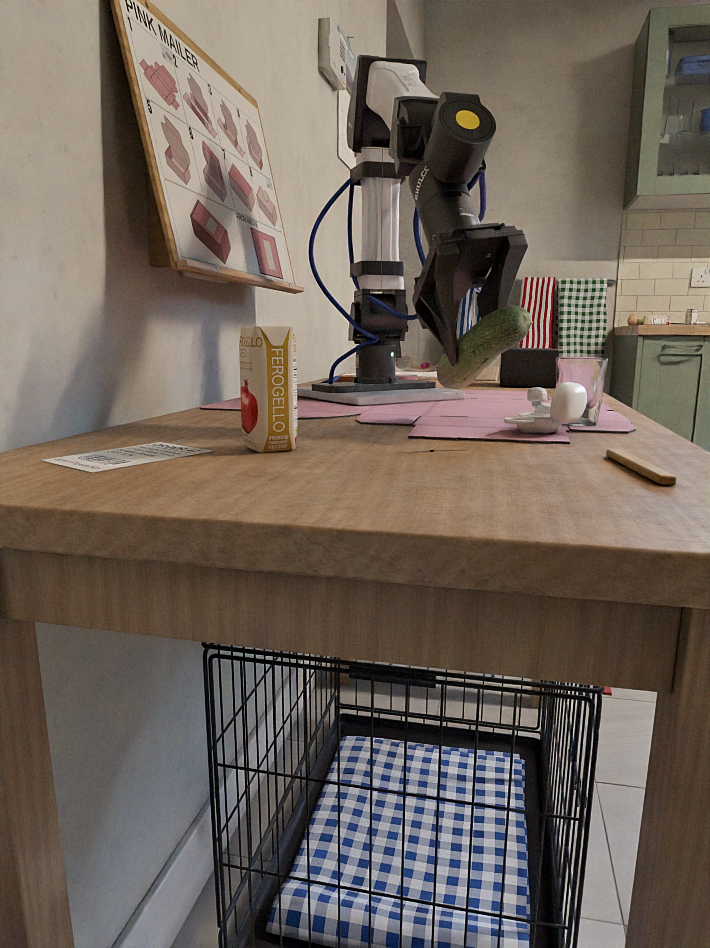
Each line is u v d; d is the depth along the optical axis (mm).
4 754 462
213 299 984
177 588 416
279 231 1094
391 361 995
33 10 584
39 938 507
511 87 3017
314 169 1447
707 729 344
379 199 919
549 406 659
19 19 568
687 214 2959
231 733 1139
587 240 3082
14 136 572
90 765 733
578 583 313
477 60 3024
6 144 563
